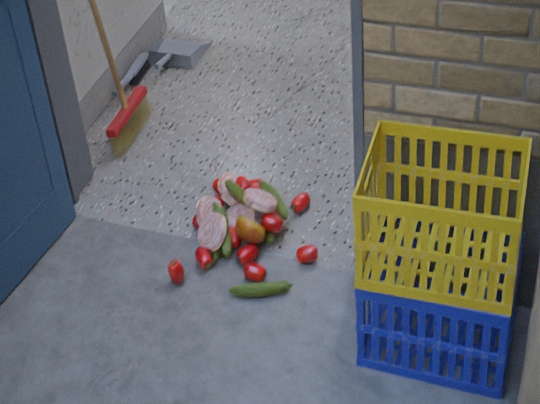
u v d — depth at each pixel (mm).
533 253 2424
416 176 2424
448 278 2254
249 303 2636
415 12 2163
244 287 2636
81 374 2488
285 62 3617
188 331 2574
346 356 2456
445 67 2215
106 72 3450
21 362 2540
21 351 2571
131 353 2530
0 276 2685
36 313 2680
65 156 2948
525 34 2093
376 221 2125
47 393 2448
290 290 2662
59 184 2870
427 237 2103
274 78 3535
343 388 2376
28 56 2618
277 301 2633
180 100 3474
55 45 2828
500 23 2100
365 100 2350
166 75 3620
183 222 2933
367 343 2476
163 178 3117
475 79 2204
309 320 2566
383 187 2437
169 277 2747
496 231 2028
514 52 2128
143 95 3344
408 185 2449
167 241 2870
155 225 2934
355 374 2408
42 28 2748
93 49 3335
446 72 2222
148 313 2641
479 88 2214
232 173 2985
